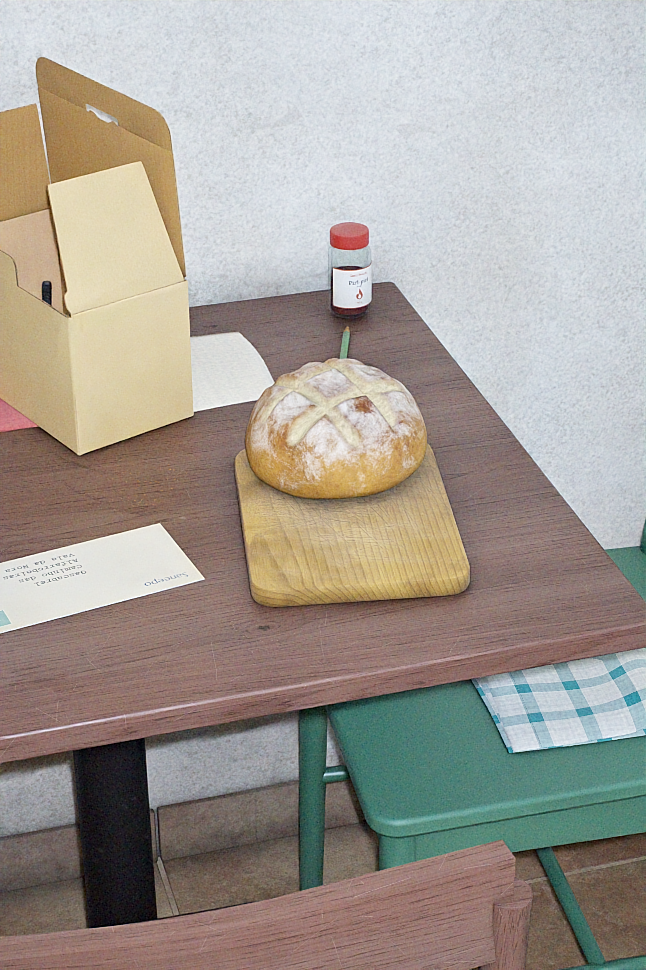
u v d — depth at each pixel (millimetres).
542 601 1602
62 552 1673
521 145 2140
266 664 1530
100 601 1607
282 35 2006
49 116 1918
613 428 2353
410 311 2090
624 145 2176
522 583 1626
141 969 1086
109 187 1761
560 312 2256
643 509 2424
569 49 2102
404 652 1542
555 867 2134
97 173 1753
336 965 1126
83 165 1897
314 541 1653
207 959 1093
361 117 2073
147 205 1785
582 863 2453
